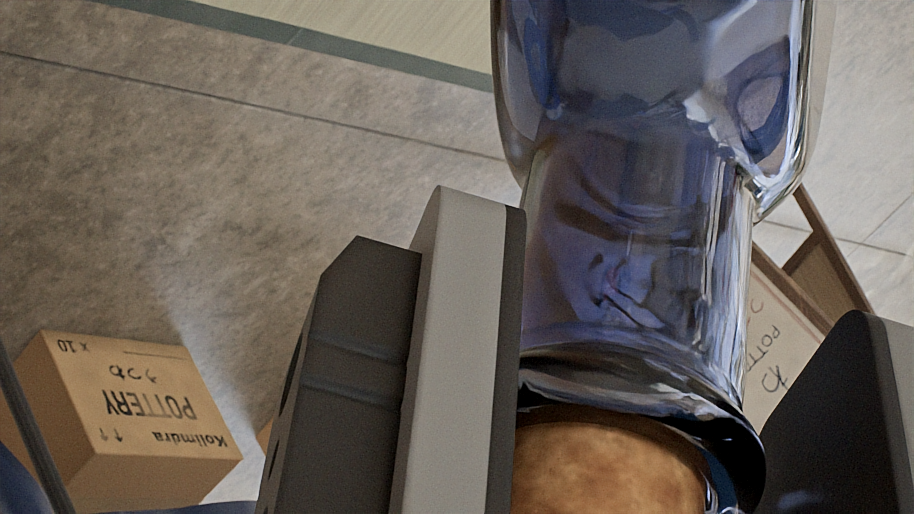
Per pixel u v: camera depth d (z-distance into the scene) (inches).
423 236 4.27
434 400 3.59
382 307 3.99
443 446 3.50
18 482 55.51
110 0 62.26
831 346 4.60
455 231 4.06
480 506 3.40
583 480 4.22
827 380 4.56
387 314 3.97
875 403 4.18
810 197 115.89
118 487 79.48
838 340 4.56
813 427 4.56
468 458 3.50
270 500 3.59
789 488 4.60
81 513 79.61
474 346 3.77
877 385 4.20
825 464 4.39
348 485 3.52
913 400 4.18
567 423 4.39
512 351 3.80
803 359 106.38
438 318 3.80
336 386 3.75
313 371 3.74
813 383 4.66
